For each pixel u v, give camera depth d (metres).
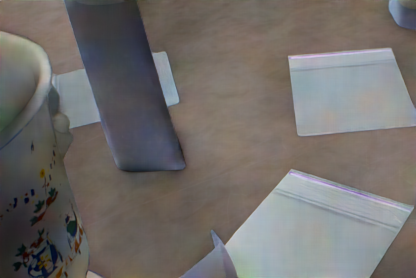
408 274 0.572
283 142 0.715
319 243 0.601
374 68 0.826
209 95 0.789
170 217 0.631
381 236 0.607
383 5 0.961
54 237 0.404
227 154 0.701
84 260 0.458
